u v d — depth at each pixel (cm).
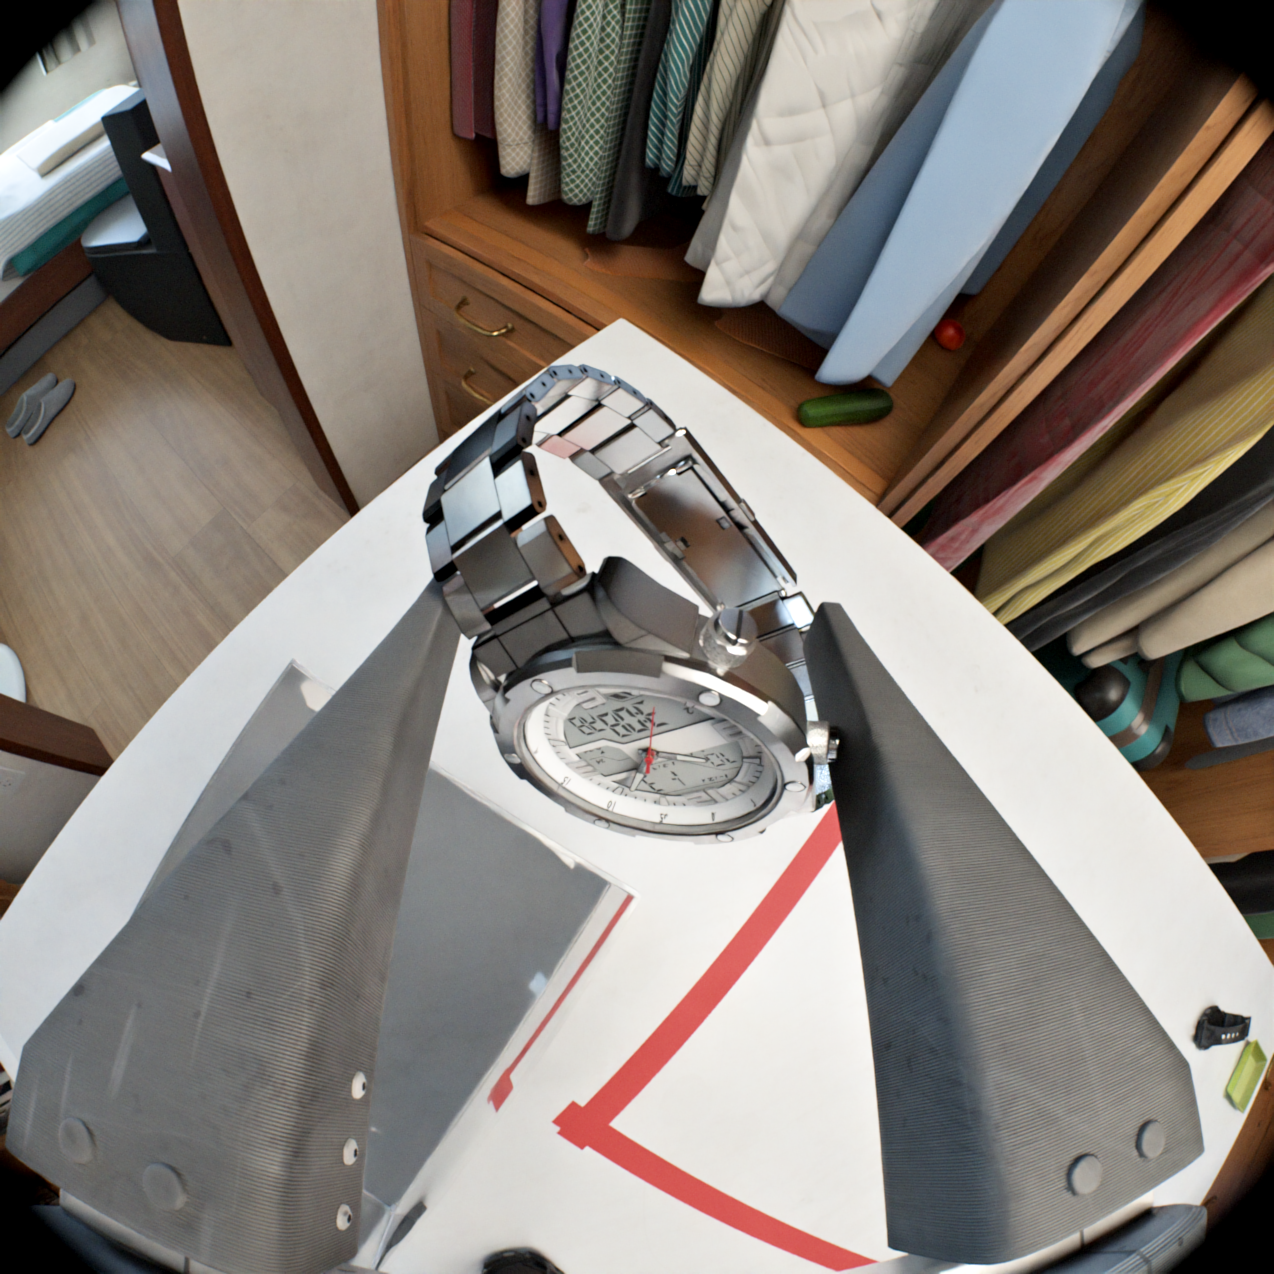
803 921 38.8
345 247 78.2
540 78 54.0
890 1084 5.3
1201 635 50.9
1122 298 32.5
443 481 8.3
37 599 113.3
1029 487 57.0
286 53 42.8
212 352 146.3
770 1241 29.5
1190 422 45.5
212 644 119.5
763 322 83.3
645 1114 32.8
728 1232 29.7
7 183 99.6
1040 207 60.2
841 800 8.1
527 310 83.6
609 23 44.2
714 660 7.2
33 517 119.9
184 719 36.7
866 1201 31.2
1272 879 67.3
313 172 62.1
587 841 38.8
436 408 130.5
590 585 7.1
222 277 70.3
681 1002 35.9
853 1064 35.5
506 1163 30.1
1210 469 41.2
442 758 39.2
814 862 40.3
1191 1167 31.4
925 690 46.2
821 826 41.3
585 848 38.6
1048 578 68.0
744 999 36.4
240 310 76.3
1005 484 68.0
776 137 40.6
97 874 31.4
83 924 29.8
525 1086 32.5
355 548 43.1
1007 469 67.9
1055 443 57.6
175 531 126.6
